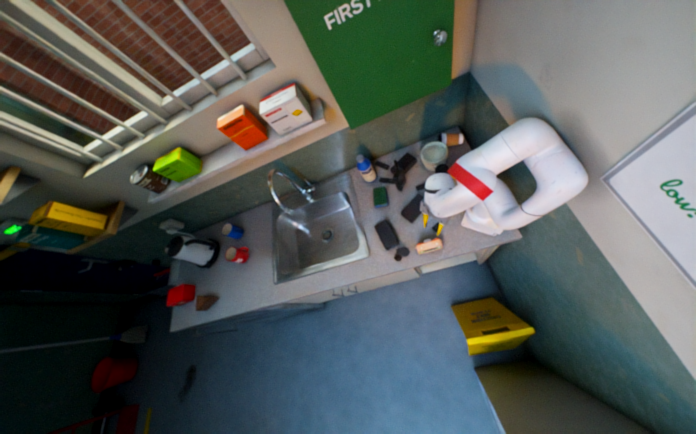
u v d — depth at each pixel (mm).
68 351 2260
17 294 1907
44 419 2011
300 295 1095
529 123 465
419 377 1541
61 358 2206
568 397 844
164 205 1236
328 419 1641
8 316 2015
